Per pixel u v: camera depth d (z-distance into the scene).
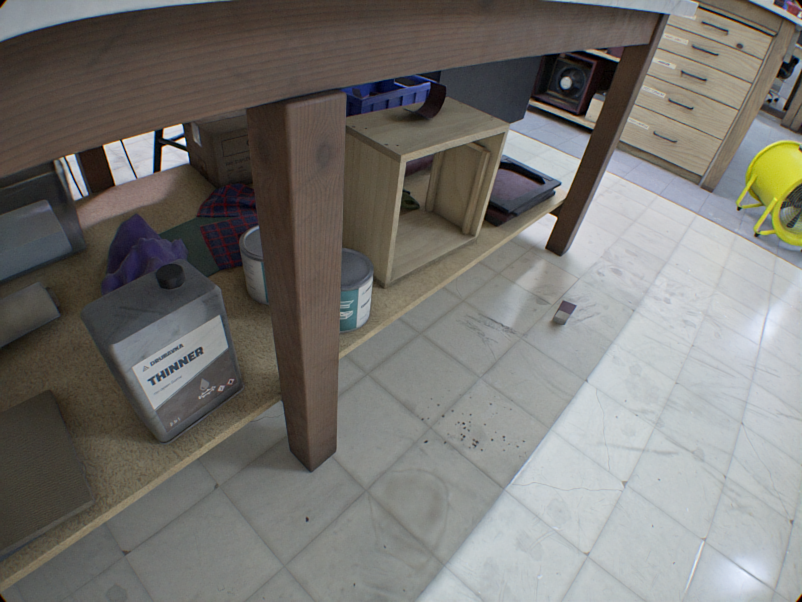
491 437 0.939
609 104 1.150
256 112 0.381
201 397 0.646
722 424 1.028
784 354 1.257
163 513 0.735
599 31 0.746
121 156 1.676
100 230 0.996
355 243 0.966
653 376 1.127
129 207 1.078
